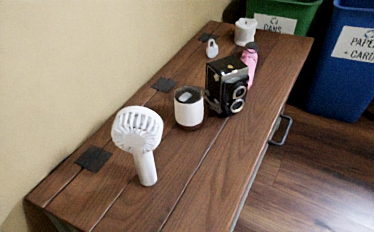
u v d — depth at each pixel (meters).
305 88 1.542
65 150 0.680
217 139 0.697
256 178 1.146
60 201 0.596
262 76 0.877
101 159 0.666
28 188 0.624
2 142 0.536
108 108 0.771
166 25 0.902
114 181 0.623
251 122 0.735
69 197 0.601
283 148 1.252
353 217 1.028
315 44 1.564
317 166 1.180
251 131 0.712
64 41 0.580
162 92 0.841
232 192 0.591
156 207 0.574
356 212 1.040
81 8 0.593
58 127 0.637
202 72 0.907
